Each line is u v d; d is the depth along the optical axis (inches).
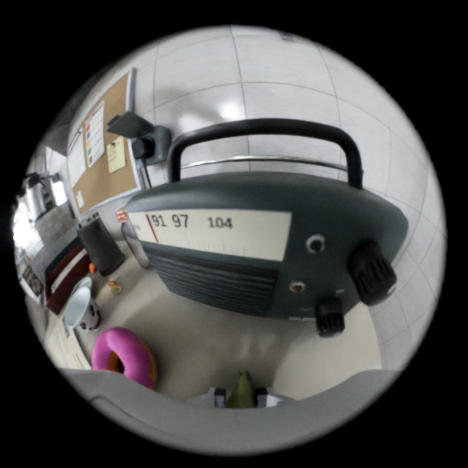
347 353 2.56
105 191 10.62
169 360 3.59
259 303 4.01
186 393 2.34
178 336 4.67
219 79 4.20
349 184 2.54
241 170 8.82
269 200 2.15
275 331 4.64
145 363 2.59
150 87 3.99
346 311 3.22
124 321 4.87
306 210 1.98
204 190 2.52
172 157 3.57
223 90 4.91
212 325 5.20
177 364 3.48
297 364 3.11
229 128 2.63
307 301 3.40
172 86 4.39
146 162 7.00
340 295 2.84
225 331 4.92
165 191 2.95
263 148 7.54
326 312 2.74
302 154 7.15
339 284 2.62
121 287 7.03
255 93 4.85
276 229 2.35
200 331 4.94
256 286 3.51
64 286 4.50
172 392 2.26
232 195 2.32
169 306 6.08
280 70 2.85
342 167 3.15
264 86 4.29
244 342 4.41
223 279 3.67
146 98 4.80
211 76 3.97
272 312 4.37
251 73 3.57
